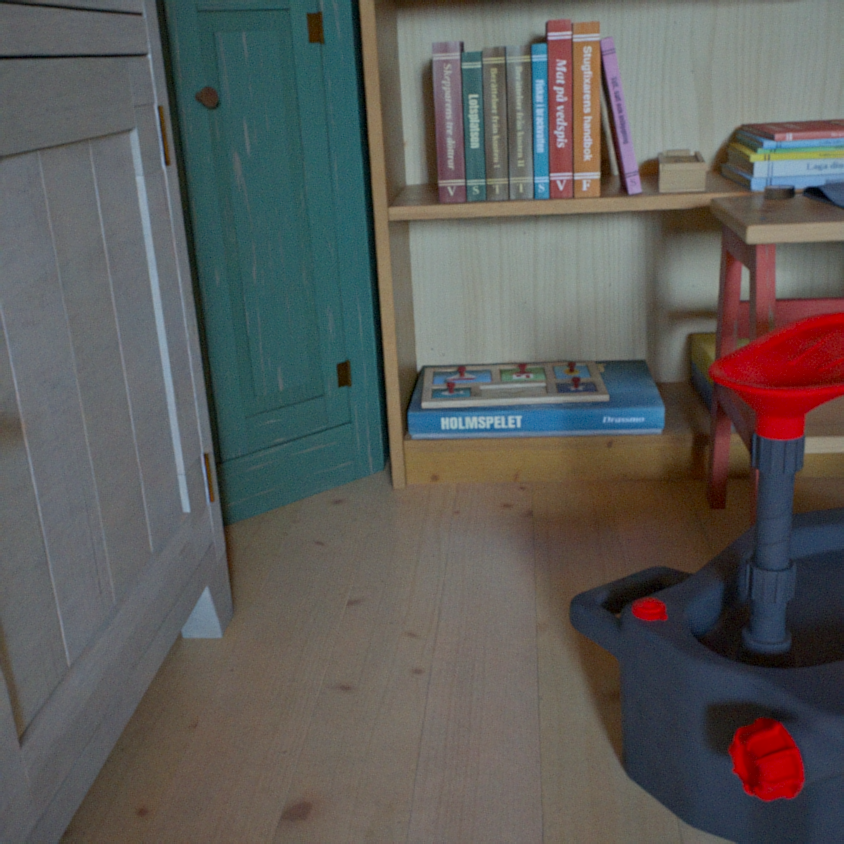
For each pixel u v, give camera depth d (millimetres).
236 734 1072
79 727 853
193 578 1150
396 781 989
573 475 1645
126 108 986
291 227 1517
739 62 1661
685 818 905
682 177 1496
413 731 1061
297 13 1445
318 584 1370
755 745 762
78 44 881
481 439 1621
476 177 1517
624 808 937
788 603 992
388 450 1793
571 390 1653
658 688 891
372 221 1664
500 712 1083
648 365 1837
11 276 771
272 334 1536
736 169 1584
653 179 1653
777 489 840
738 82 1671
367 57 1443
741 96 1677
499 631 1235
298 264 1539
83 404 892
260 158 1460
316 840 920
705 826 894
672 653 867
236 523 1567
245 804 970
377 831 927
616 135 1503
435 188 1695
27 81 788
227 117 1414
